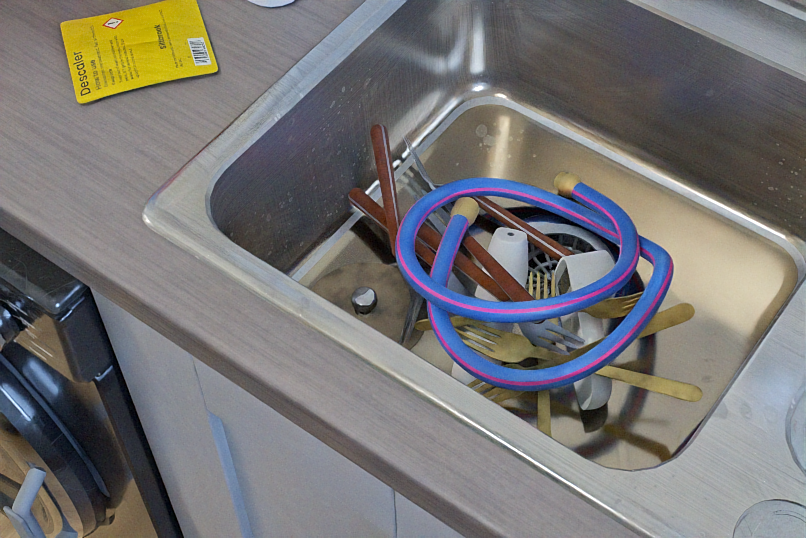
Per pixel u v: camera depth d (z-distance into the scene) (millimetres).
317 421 838
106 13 1065
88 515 1332
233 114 993
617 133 1167
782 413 822
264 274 897
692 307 972
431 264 1063
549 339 1019
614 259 1107
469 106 1214
